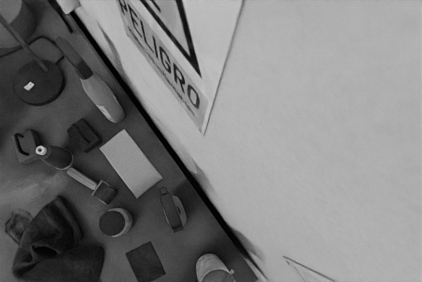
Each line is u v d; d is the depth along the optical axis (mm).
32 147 672
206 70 181
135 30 287
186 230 655
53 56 764
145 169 686
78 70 462
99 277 631
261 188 240
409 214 99
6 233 655
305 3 83
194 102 255
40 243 589
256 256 556
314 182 148
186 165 678
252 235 439
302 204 181
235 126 203
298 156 146
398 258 122
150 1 195
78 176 660
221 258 640
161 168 690
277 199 220
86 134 680
